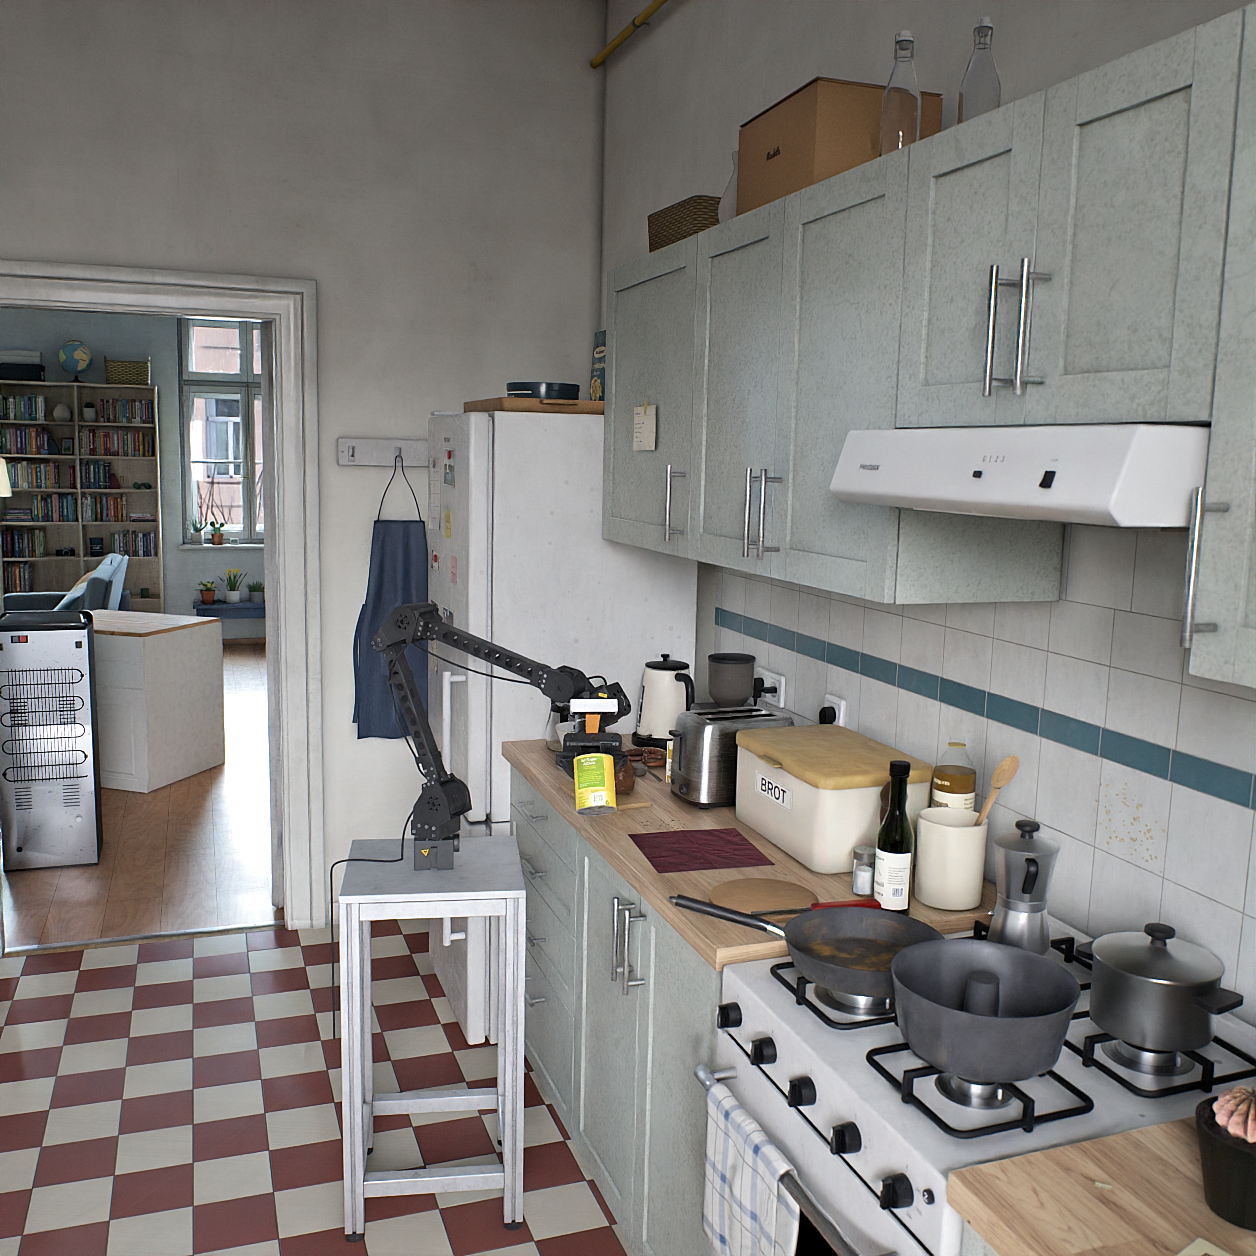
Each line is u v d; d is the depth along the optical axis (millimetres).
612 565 3226
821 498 2073
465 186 4005
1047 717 2029
